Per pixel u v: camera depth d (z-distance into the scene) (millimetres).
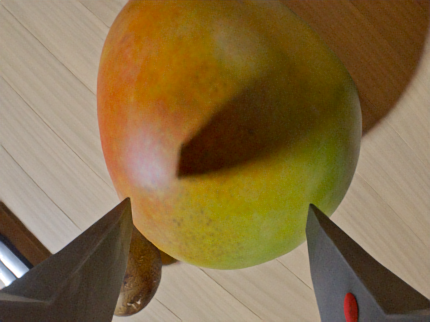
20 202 262
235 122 135
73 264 84
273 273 261
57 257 86
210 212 144
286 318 265
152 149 138
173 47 137
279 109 138
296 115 140
